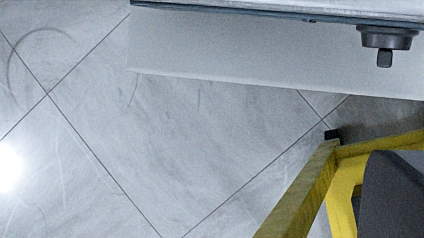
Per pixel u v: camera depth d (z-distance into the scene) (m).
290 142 1.455
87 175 1.539
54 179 1.554
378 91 0.550
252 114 1.469
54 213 1.556
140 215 1.517
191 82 1.492
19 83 1.568
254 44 0.568
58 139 1.551
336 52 0.556
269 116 1.462
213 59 0.574
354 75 0.554
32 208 1.566
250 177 1.471
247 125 1.471
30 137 1.564
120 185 1.525
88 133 1.537
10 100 1.573
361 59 0.552
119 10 1.520
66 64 1.545
